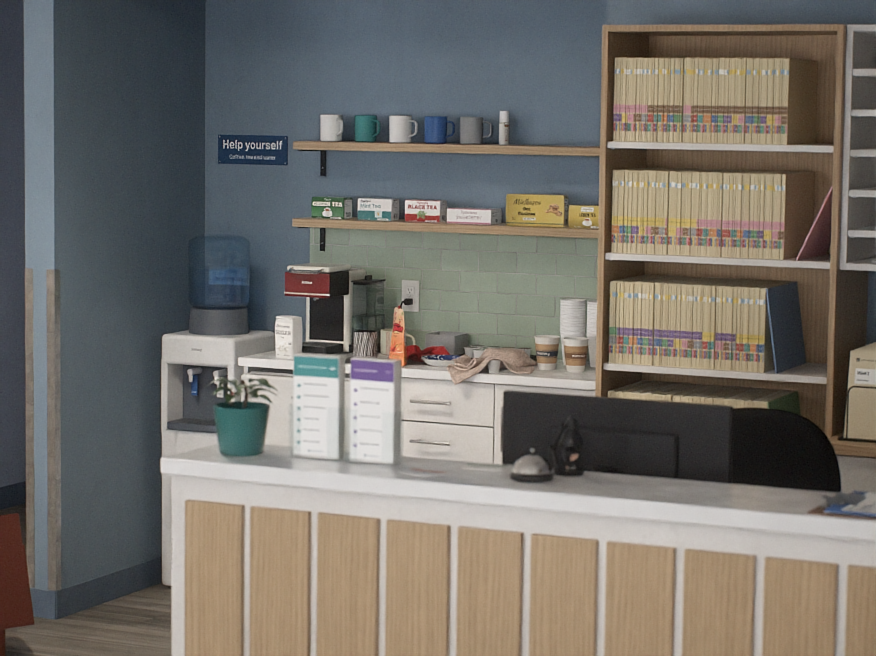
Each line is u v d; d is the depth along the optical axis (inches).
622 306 254.90
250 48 332.18
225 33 333.75
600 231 254.11
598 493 167.63
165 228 327.91
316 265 315.51
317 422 181.73
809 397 259.60
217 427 183.41
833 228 242.77
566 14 310.77
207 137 336.55
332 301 318.65
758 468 217.31
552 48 312.06
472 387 299.01
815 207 257.42
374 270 326.18
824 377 245.10
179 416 327.97
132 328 321.27
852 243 245.74
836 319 244.19
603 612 168.62
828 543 160.83
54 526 306.33
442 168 320.68
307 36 328.02
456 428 300.52
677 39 262.68
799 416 216.67
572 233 303.74
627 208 253.65
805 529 159.62
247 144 333.49
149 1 320.79
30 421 306.54
